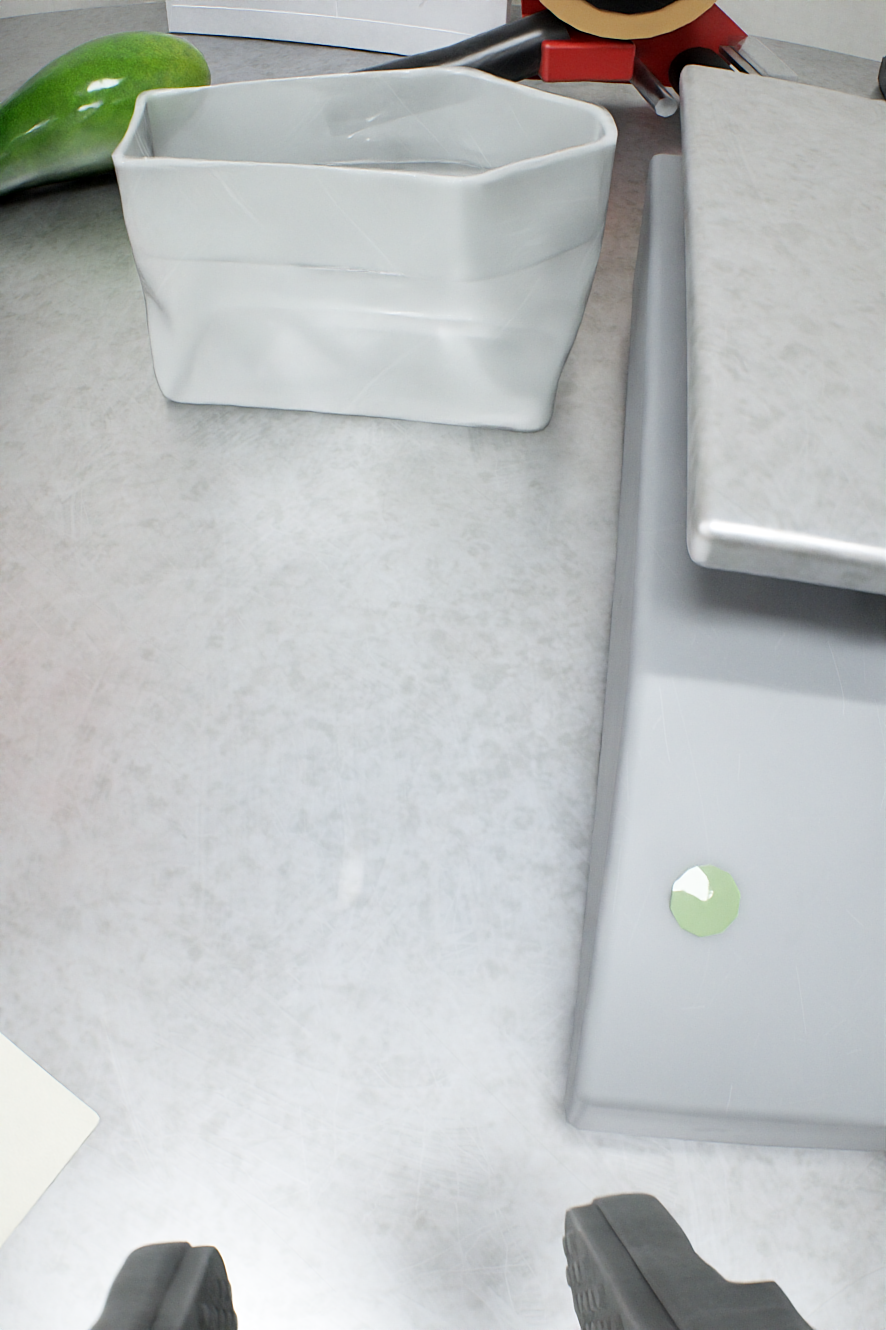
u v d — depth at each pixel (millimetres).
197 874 273
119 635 313
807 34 592
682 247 307
